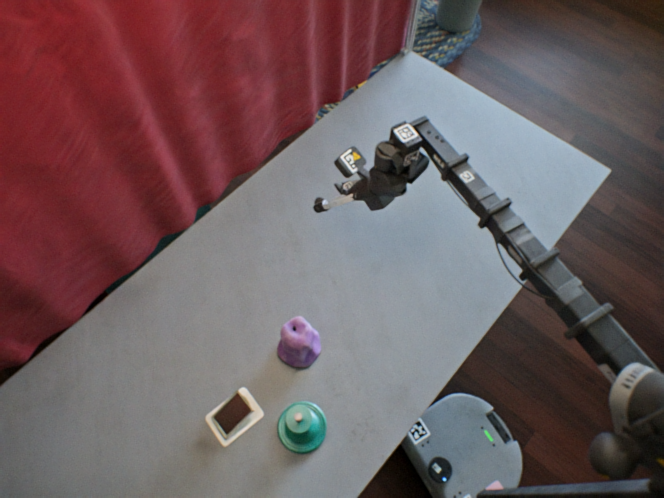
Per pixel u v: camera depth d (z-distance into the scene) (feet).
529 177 4.285
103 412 3.334
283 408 3.352
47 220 2.919
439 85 4.812
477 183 2.653
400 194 2.985
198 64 3.113
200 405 3.360
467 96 4.743
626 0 9.317
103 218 3.243
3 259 2.782
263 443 3.245
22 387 3.410
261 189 4.216
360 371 3.475
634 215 6.991
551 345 6.079
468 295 3.753
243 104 3.645
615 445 1.658
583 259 6.652
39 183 2.711
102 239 3.366
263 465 3.180
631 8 9.204
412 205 4.142
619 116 7.892
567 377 5.890
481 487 4.851
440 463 4.911
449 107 4.673
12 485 3.113
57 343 3.563
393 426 3.298
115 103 2.744
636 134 7.713
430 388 3.419
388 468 5.410
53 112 2.495
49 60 2.332
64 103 2.526
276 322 3.646
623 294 6.407
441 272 3.845
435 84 4.818
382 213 4.103
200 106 3.340
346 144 4.454
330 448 3.231
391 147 2.792
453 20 8.562
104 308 3.694
